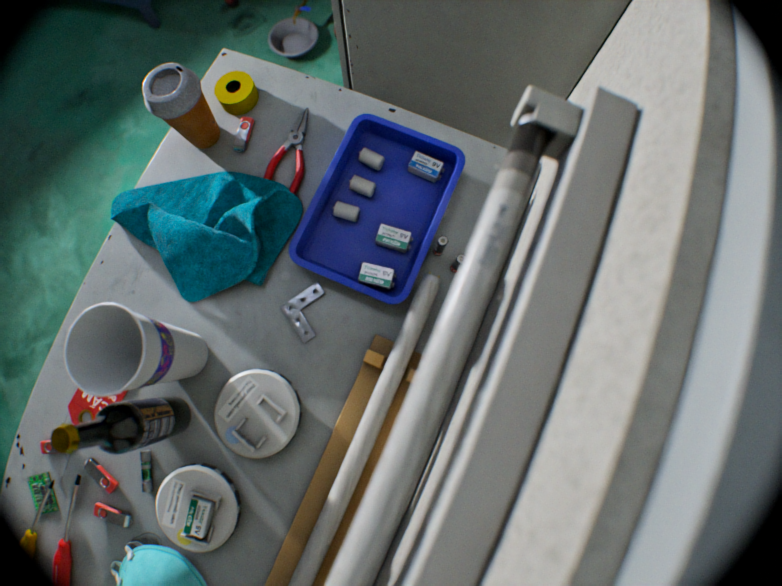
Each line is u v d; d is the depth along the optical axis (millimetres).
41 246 1418
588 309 230
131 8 1655
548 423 219
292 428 464
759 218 141
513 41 516
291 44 1586
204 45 1596
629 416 151
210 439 489
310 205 514
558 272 238
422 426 234
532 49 515
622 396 161
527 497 203
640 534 138
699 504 118
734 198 161
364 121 544
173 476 451
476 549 207
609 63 399
